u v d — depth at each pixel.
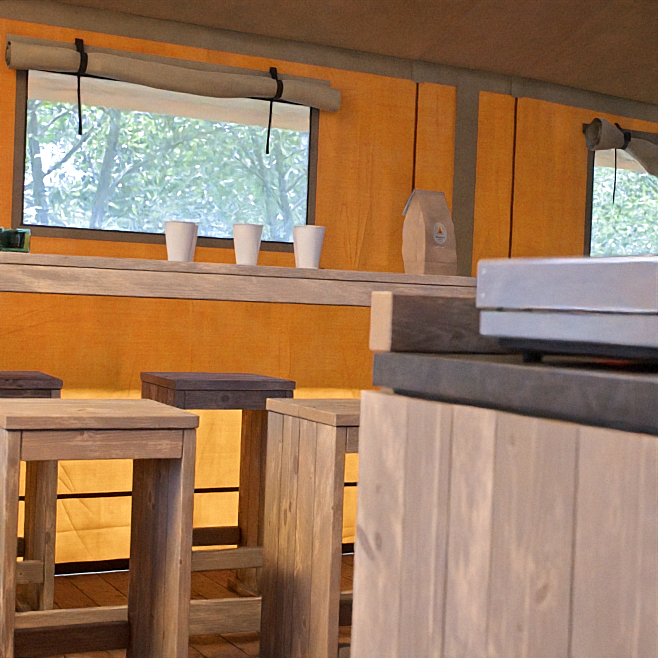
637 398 0.939
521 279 1.152
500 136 4.907
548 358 1.318
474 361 1.149
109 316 4.123
